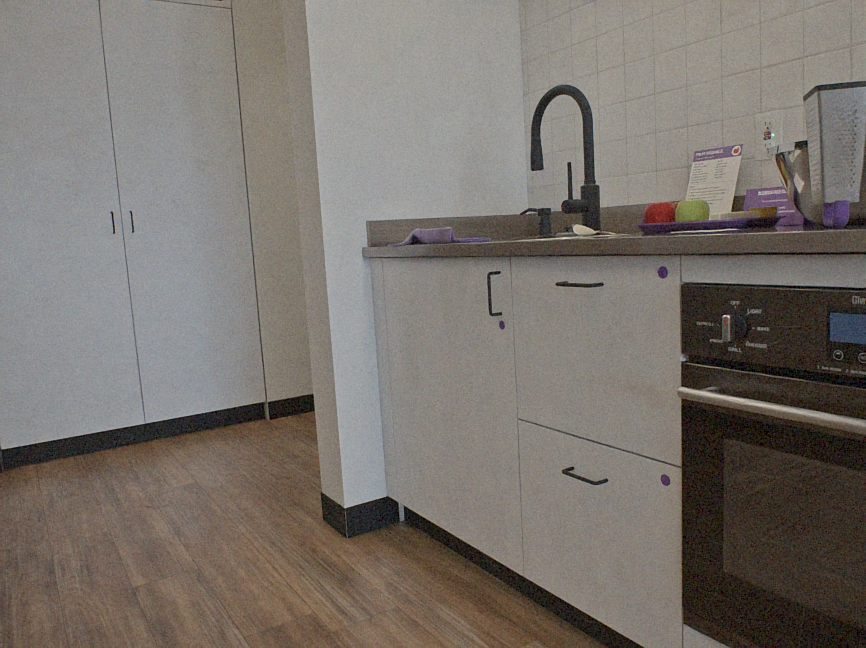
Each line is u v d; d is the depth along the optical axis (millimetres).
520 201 2420
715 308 1098
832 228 1015
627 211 2034
